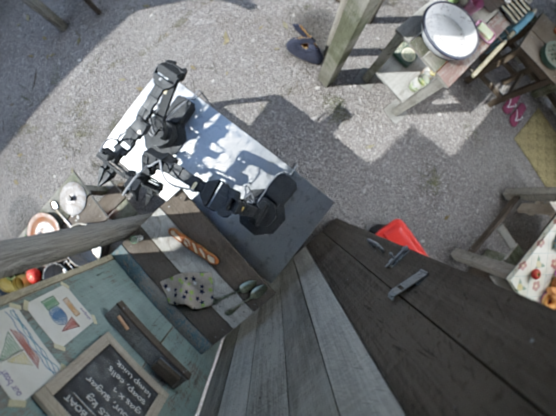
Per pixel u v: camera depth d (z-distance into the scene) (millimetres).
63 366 695
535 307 402
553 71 1527
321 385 682
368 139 2212
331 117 2215
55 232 896
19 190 2205
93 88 2222
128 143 1191
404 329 641
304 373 786
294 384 769
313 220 1487
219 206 1070
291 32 2230
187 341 1349
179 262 1358
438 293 652
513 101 2204
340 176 2206
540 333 363
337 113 2216
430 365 488
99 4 2239
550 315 371
